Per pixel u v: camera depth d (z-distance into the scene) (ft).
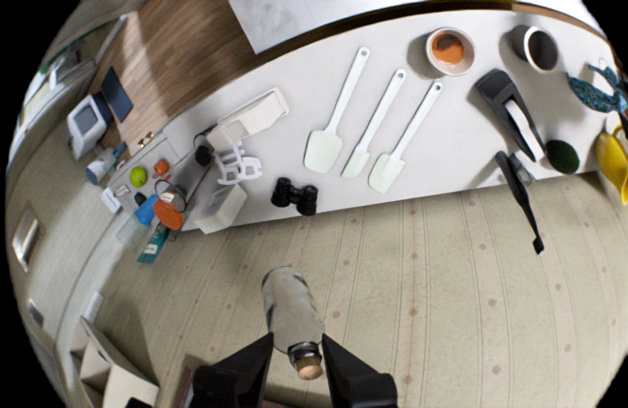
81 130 3.630
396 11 2.653
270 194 1.950
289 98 1.369
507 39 0.812
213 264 2.133
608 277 0.646
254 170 1.716
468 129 1.266
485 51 0.915
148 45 3.285
